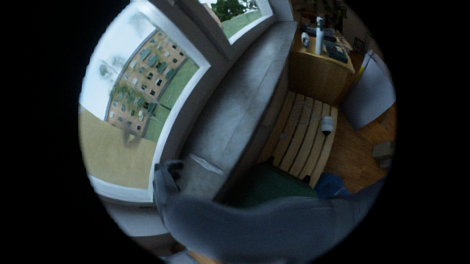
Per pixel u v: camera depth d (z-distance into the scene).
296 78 0.539
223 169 0.222
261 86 0.267
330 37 0.221
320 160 0.379
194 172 0.257
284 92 0.605
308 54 0.317
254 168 0.361
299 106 0.560
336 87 0.340
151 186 0.217
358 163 0.344
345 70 0.205
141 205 0.127
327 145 0.385
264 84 0.265
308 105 0.527
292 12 0.327
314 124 0.473
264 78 0.273
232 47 0.307
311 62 0.348
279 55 0.286
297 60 0.403
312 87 0.505
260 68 0.298
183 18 0.118
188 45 0.201
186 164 0.285
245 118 0.250
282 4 0.269
